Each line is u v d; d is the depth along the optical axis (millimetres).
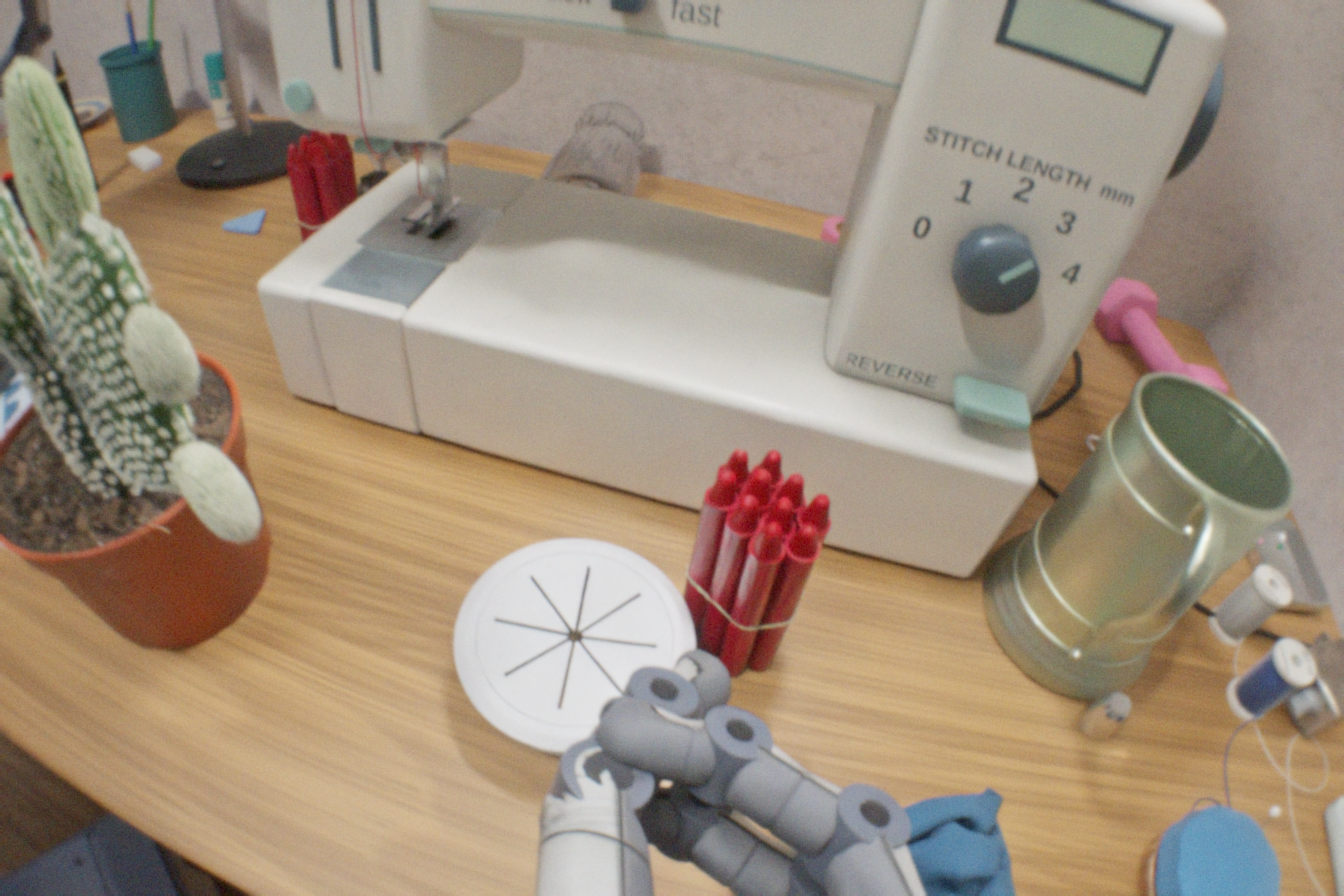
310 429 369
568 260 364
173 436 158
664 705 159
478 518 343
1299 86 441
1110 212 233
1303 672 269
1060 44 199
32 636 250
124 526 210
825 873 126
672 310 342
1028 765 278
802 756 275
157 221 512
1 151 611
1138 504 247
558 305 334
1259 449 257
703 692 172
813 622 324
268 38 647
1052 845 252
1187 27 182
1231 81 463
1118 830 256
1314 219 466
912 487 309
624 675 257
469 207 395
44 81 108
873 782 269
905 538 333
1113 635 258
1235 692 304
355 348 336
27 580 269
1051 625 300
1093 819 260
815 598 334
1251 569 378
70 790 766
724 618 280
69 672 244
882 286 281
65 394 191
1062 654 298
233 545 263
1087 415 468
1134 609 266
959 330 285
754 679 299
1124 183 224
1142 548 251
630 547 343
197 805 221
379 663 280
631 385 309
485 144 664
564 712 243
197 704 250
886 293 283
